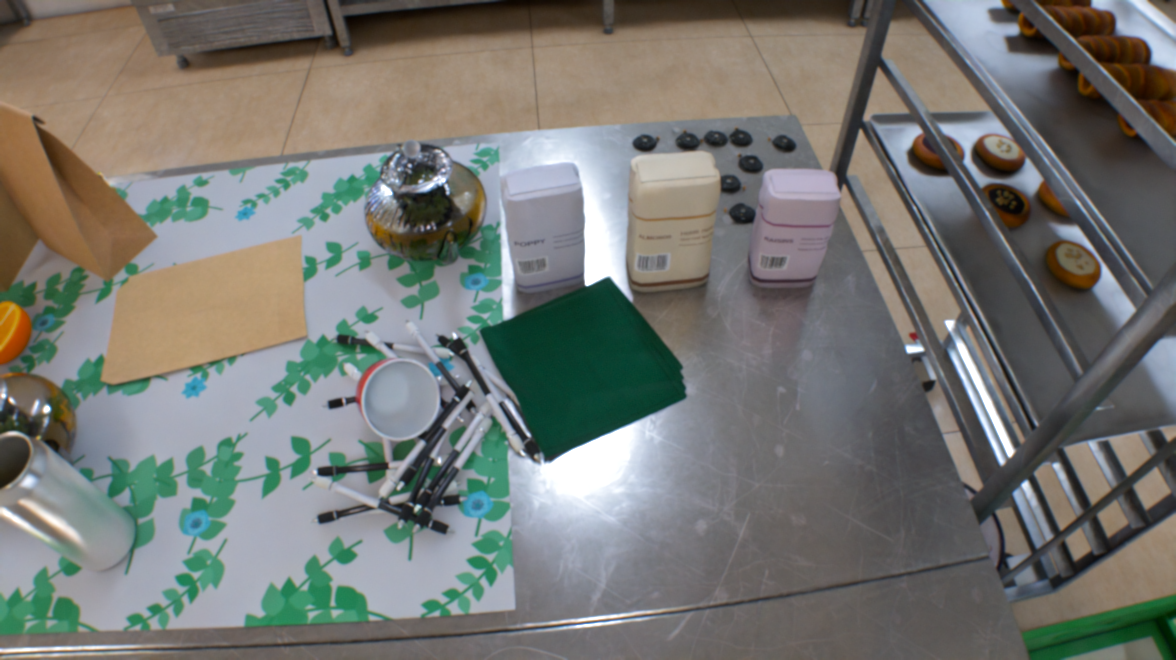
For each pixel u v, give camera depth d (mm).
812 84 2624
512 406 740
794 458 699
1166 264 584
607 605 608
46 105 2641
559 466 696
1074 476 1179
